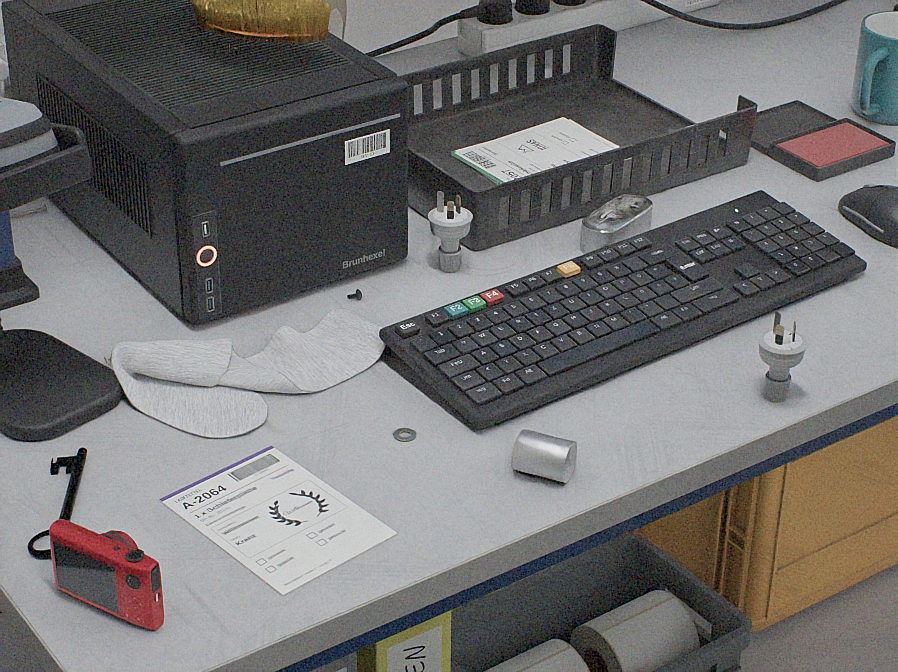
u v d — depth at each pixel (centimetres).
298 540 134.1
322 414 148.1
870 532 213.1
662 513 147.5
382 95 158.4
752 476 152.3
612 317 156.5
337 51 164.8
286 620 126.7
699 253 165.3
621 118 195.3
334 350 155.8
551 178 171.8
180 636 125.2
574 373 150.7
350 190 161.0
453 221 164.5
